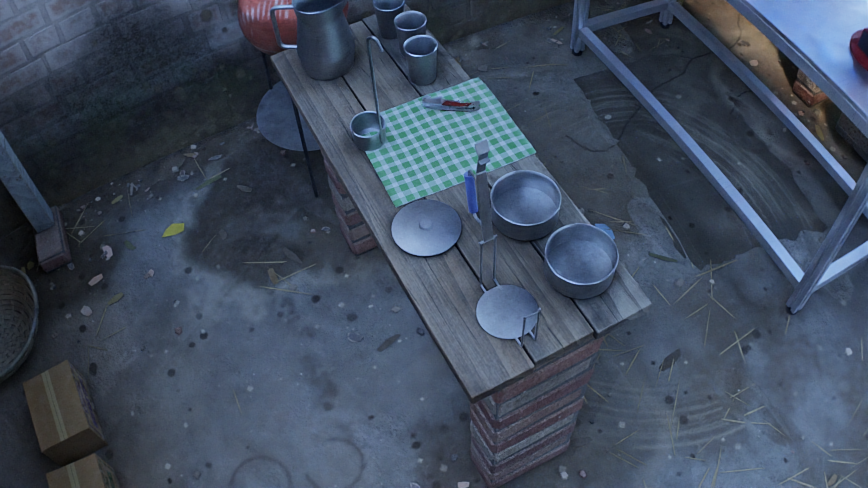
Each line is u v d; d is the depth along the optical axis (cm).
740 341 200.1
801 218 222.5
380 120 141.1
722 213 225.1
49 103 210.0
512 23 281.4
